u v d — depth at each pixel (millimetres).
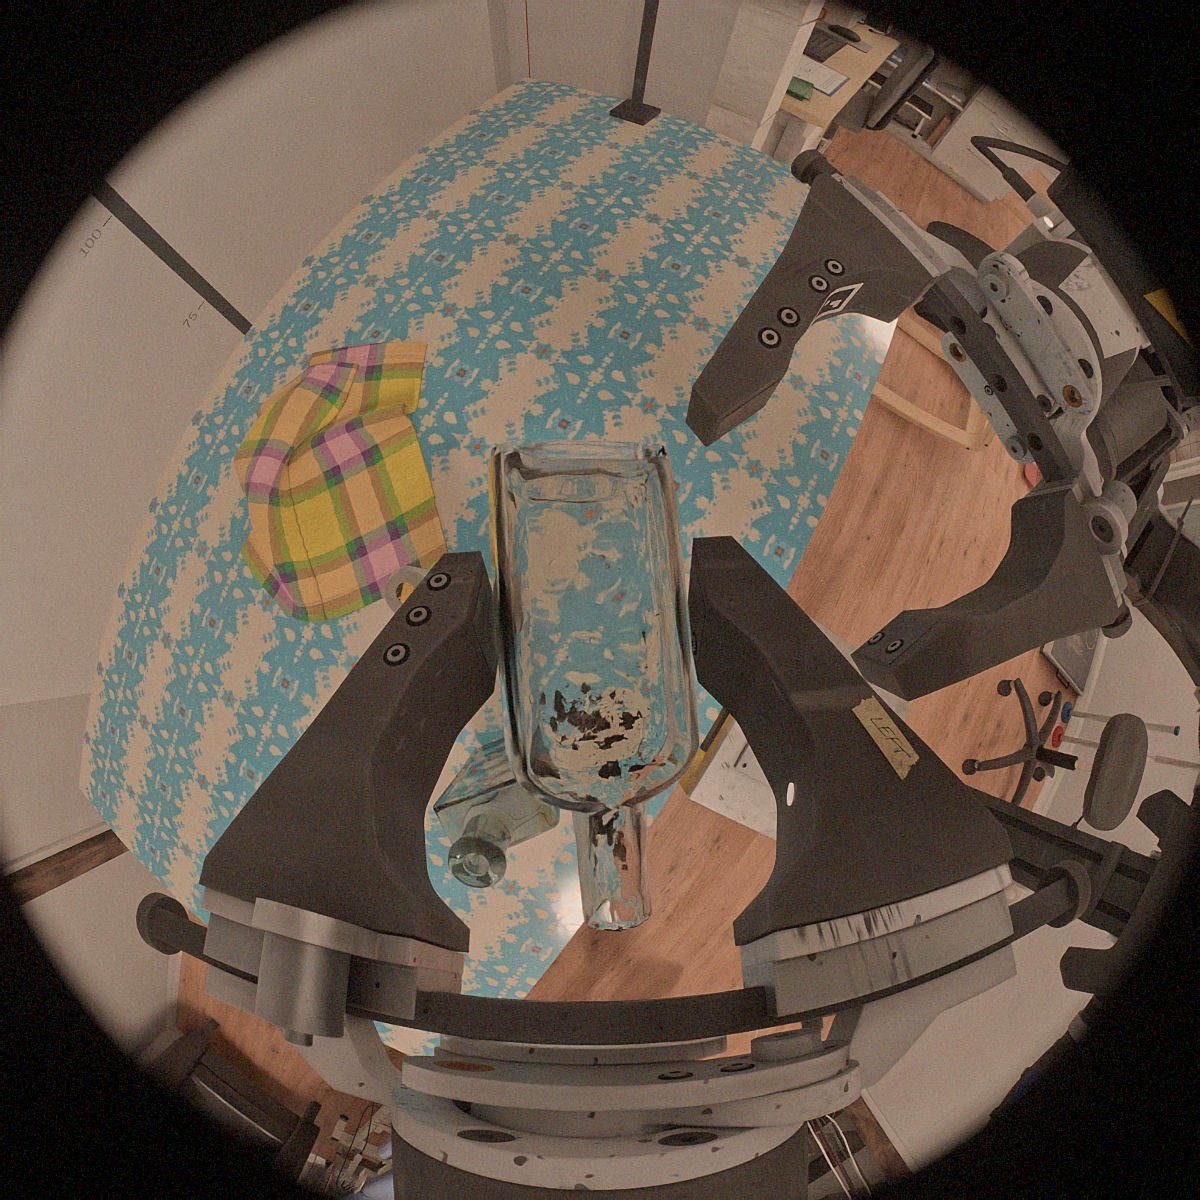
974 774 1280
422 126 568
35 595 383
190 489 444
